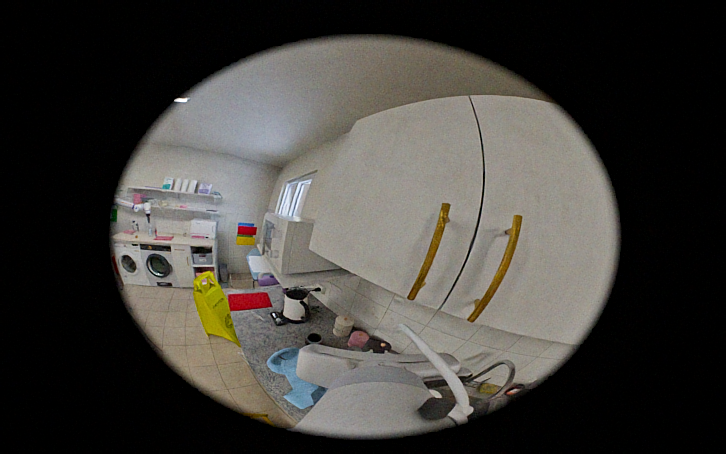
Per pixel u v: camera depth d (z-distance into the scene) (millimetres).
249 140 970
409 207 233
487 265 148
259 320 511
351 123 774
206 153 963
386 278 249
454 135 172
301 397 127
